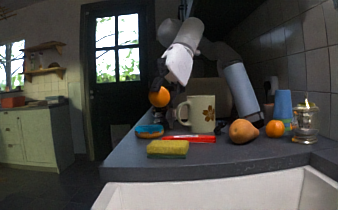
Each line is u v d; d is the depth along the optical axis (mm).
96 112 3183
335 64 484
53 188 2205
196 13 1112
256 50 1085
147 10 3043
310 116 503
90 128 3205
